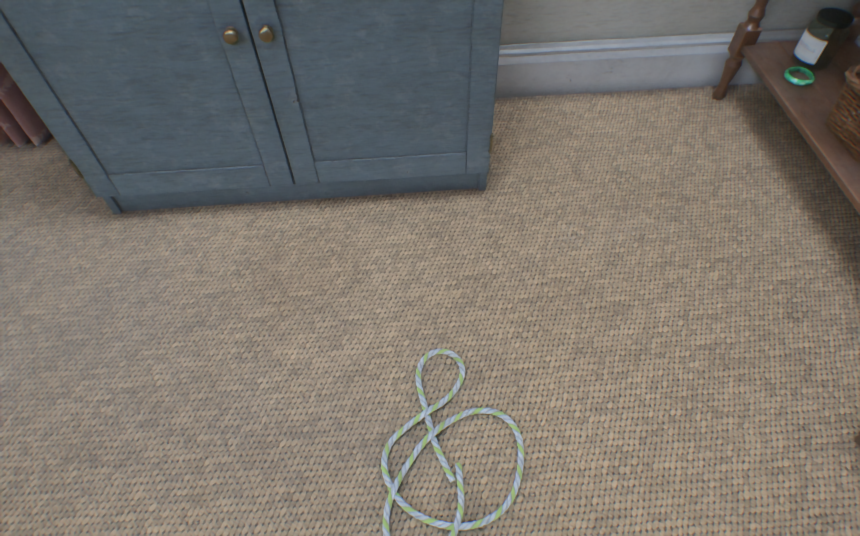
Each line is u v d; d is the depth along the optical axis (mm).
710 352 1208
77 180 1561
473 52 1155
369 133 1309
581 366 1192
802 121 1373
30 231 1449
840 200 1471
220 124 1258
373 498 1037
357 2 1059
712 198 1482
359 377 1185
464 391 1162
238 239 1422
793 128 1647
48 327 1272
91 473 1073
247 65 1140
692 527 999
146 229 1447
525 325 1256
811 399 1140
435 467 1069
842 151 1305
